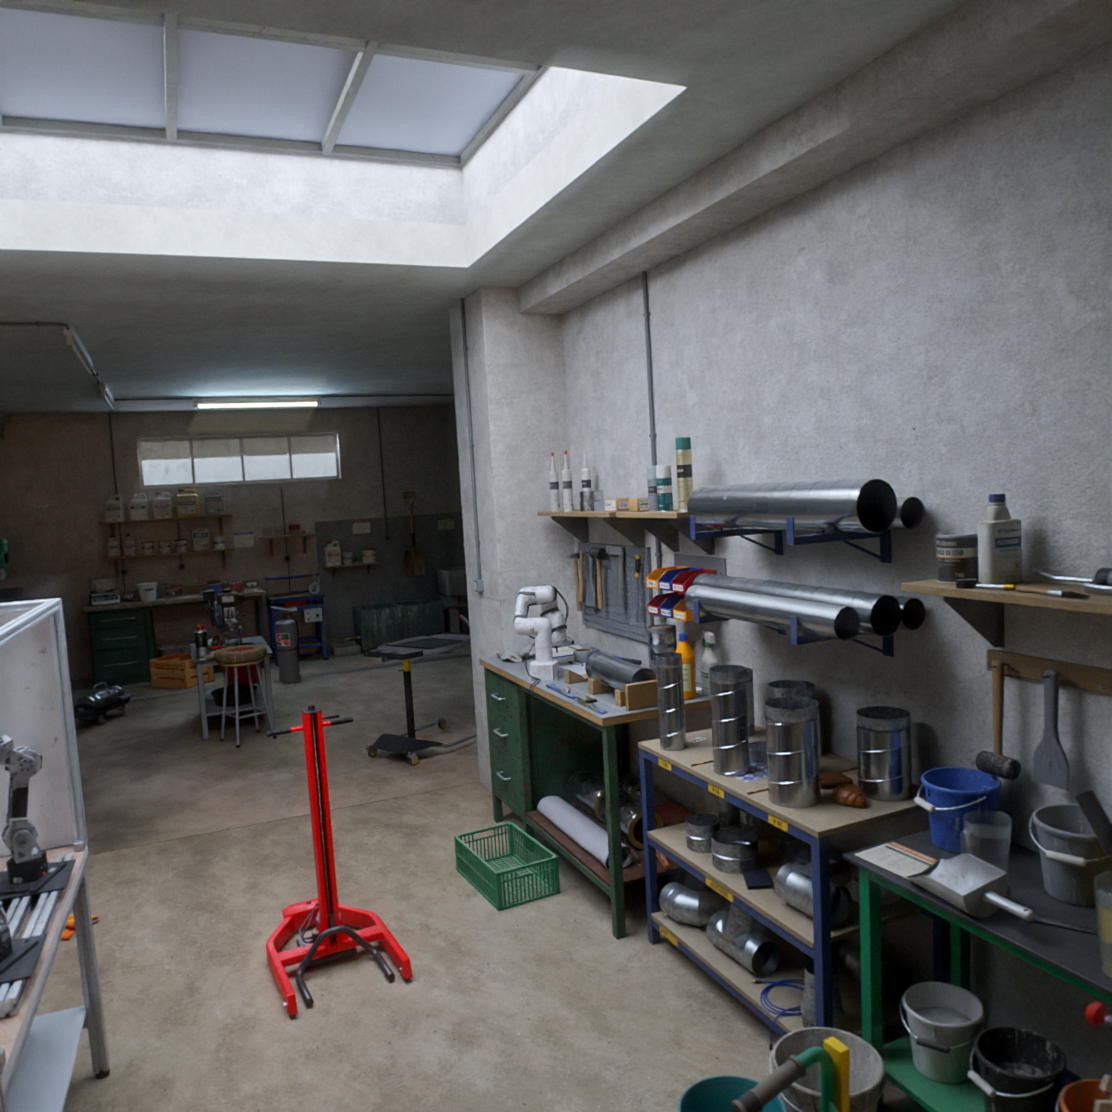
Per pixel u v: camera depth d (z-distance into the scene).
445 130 3.863
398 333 5.877
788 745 2.575
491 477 4.756
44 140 3.510
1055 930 1.921
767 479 3.292
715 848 2.970
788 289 3.088
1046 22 1.866
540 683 4.006
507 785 4.513
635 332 4.112
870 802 2.594
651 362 4.001
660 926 3.309
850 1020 2.620
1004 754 2.414
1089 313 2.082
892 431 2.699
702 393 3.642
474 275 4.424
